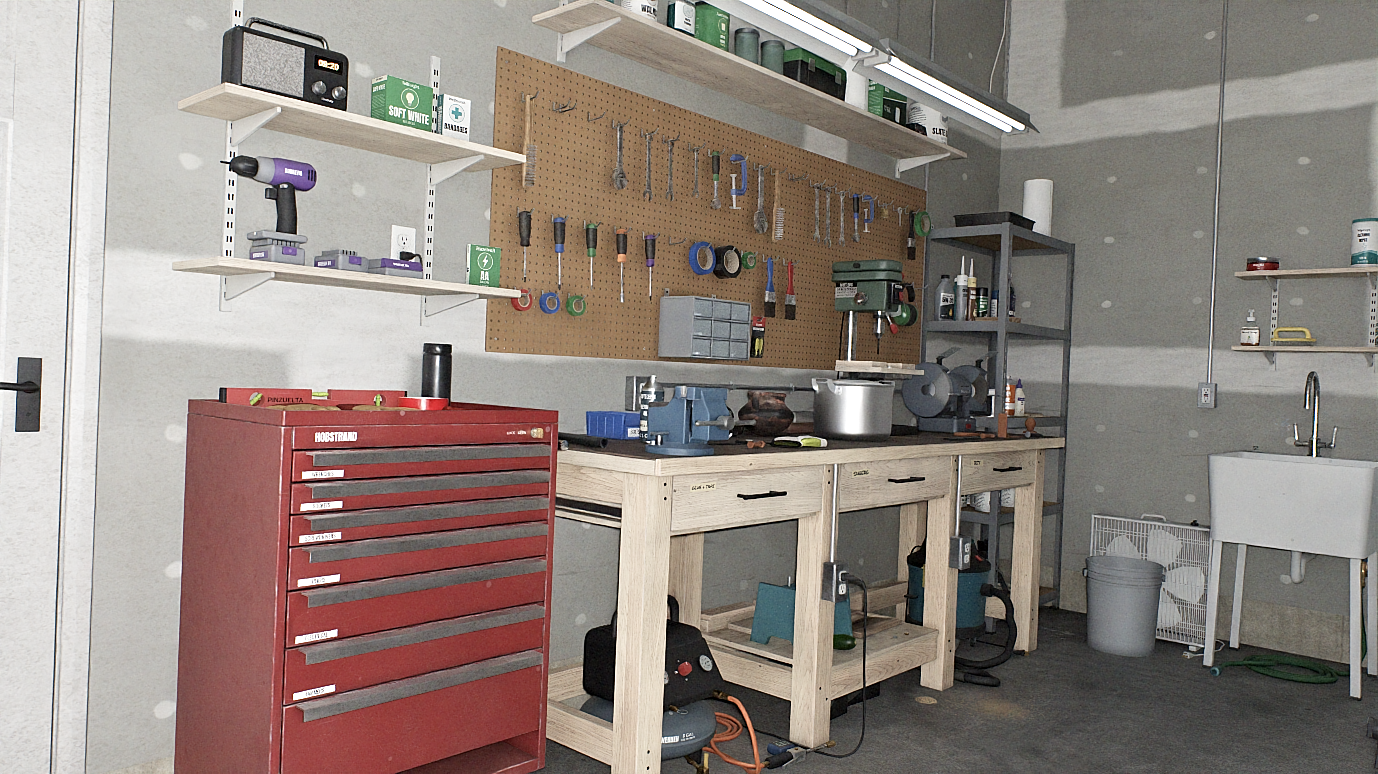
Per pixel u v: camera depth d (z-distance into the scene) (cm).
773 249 370.1
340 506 194.2
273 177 211.0
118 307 207.0
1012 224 432.9
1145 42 468.6
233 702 196.4
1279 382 427.7
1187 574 422.2
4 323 193.5
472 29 270.1
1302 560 398.9
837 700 317.8
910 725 313.7
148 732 214.3
